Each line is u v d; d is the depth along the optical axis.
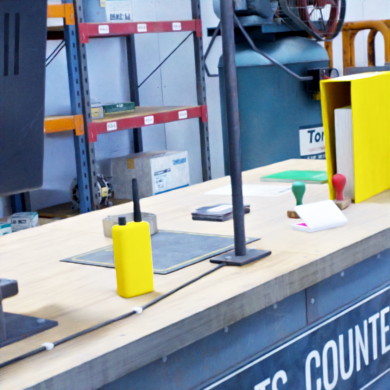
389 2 7.209
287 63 4.712
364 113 2.123
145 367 1.297
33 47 1.352
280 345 1.577
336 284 1.732
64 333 1.274
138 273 1.433
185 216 2.087
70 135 4.511
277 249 1.695
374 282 1.859
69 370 1.128
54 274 1.620
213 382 1.425
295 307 1.617
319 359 1.688
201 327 1.341
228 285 1.467
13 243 1.916
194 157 5.316
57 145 4.445
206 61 5.358
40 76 1.377
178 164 4.478
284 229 1.870
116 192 4.460
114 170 4.442
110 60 4.710
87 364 1.153
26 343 1.241
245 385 1.497
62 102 4.456
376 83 2.184
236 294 1.410
